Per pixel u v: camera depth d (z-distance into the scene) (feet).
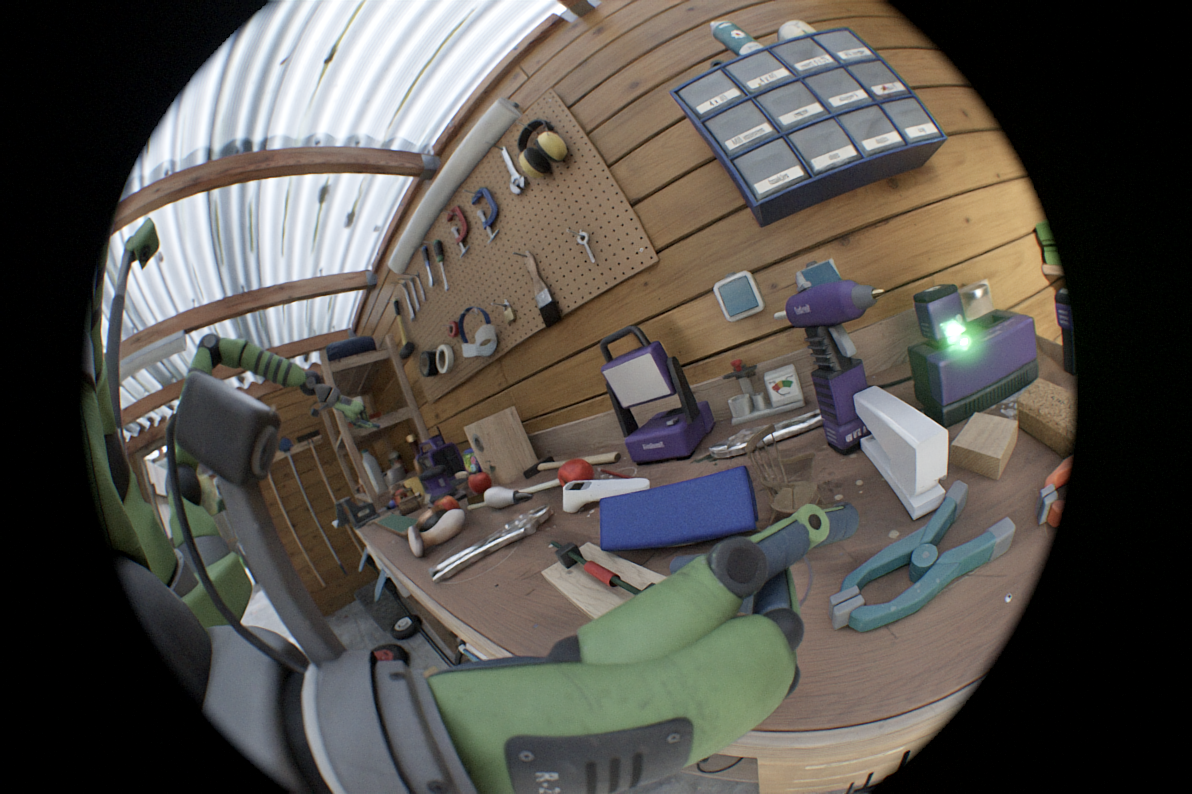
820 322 0.841
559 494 1.979
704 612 0.199
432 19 1.139
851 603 0.328
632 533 0.945
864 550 0.466
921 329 0.698
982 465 0.275
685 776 0.972
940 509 0.317
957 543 0.232
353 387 6.065
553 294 2.605
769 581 0.274
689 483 0.919
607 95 1.765
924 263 0.927
